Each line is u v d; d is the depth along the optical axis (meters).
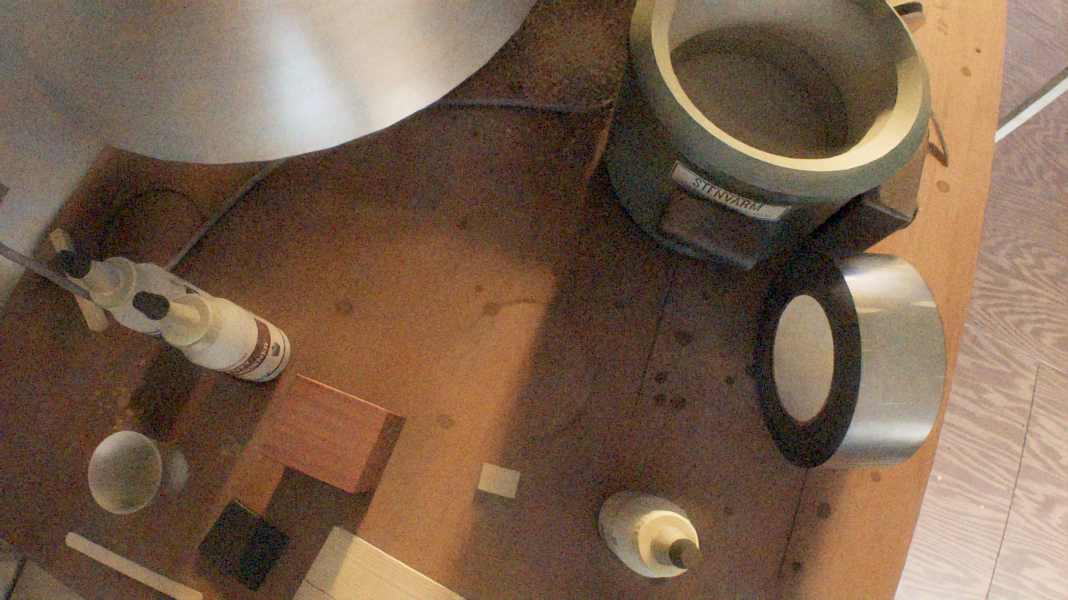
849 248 0.400
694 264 0.426
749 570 0.369
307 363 0.403
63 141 0.420
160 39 0.179
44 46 0.197
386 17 0.193
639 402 0.398
